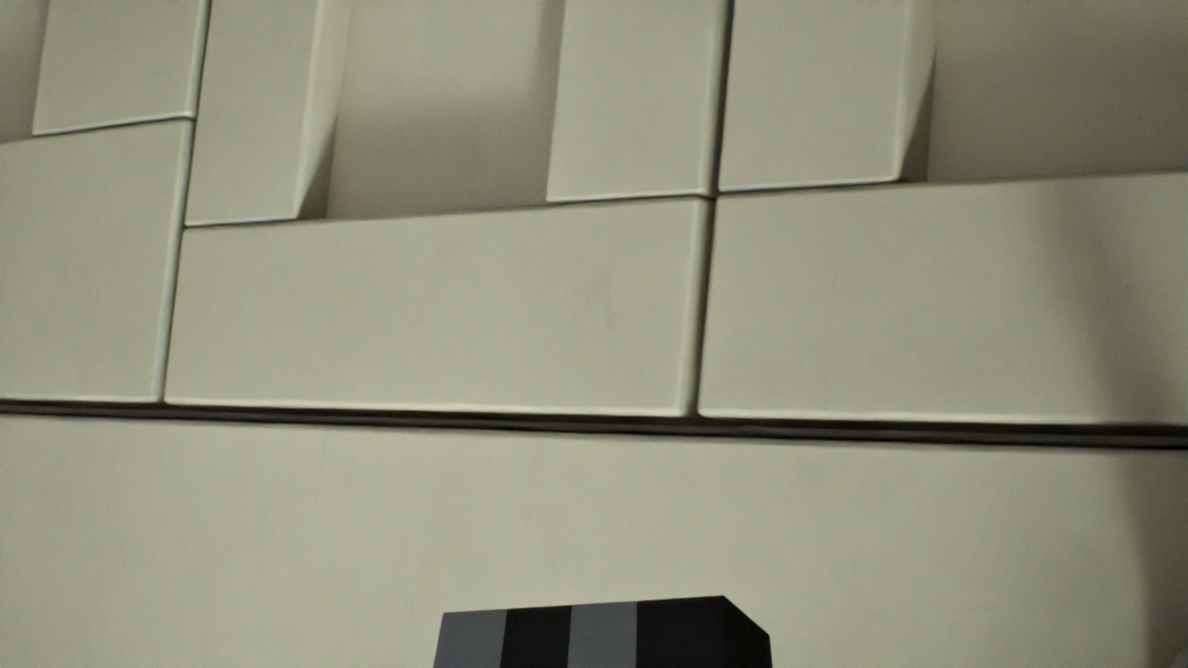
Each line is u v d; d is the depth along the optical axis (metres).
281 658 0.447
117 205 0.506
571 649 0.106
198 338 0.479
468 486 0.418
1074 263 0.338
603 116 0.409
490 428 0.447
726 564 0.375
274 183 0.469
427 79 0.454
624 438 0.395
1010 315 0.345
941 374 0.352
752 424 0.391
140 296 0.495
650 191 0.399
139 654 0.478
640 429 0.419
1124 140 0.344
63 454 0.507
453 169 0.445
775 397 0.373
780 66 0.382
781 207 0.378
